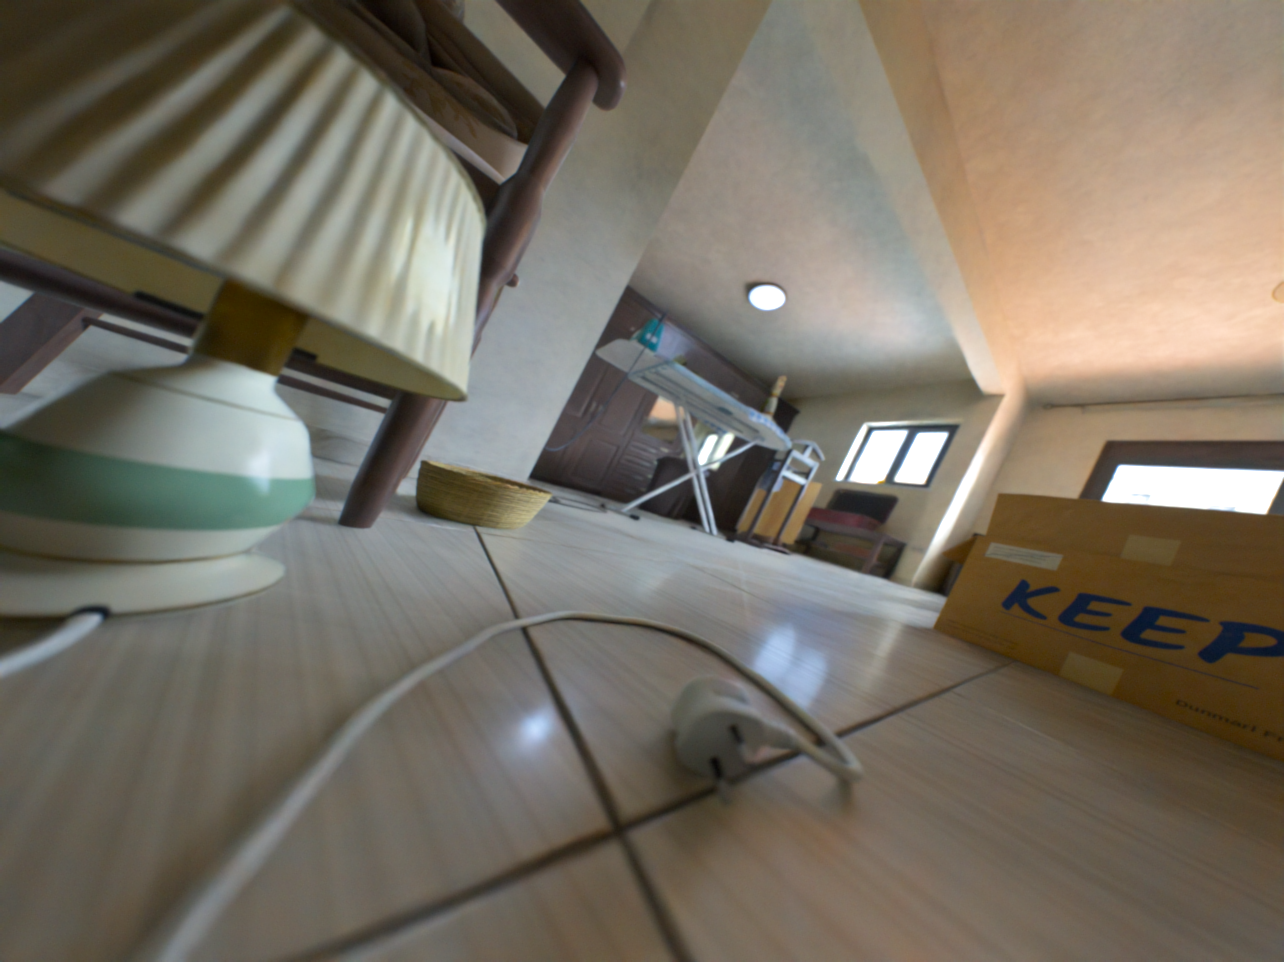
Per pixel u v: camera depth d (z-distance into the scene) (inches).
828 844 4.64
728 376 155.81
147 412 4.88
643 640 9.64
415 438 12.54
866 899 4.03
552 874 3.39
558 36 11.93
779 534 97.37
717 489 173.58
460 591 9.45
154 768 3.33
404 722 4.67
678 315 145.02
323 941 2.56
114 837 2.78
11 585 4.57
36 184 3.01
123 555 5.09
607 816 4.18
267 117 3.96
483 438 33.50
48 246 5.56
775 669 10.25
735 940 3.27
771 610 18.23
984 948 3.86
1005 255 81.17
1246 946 4.93
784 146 71.61
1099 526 23.57
